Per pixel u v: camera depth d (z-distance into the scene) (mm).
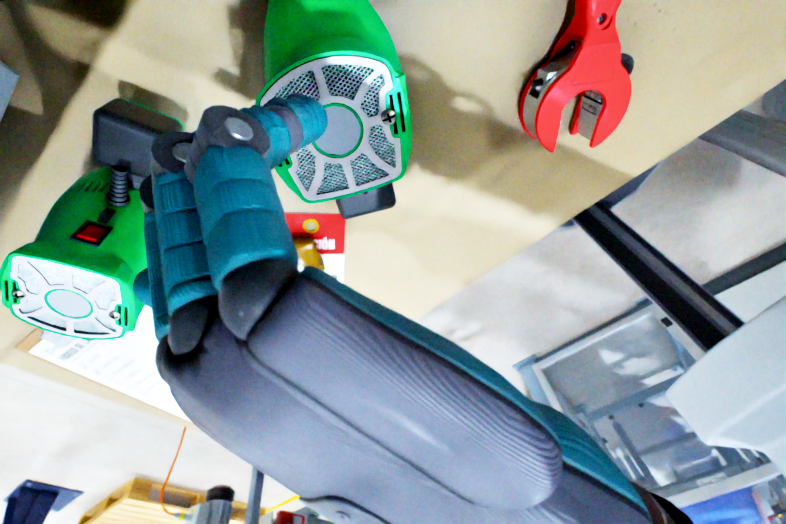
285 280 58
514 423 62
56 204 273
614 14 268
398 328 61
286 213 385
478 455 59
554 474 64
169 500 3022
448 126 342
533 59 312
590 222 1104
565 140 361
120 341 482
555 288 1791
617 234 1007
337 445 64
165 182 81
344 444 64
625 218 1553
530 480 61
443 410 57
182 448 2484
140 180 289
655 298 873
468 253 442
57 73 289
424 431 57
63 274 235
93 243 244
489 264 456
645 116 352
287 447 64
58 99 300
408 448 58
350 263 437
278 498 3188
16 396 1972
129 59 287
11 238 377
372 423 57
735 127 791
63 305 250
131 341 484
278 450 65
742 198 1539
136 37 278
